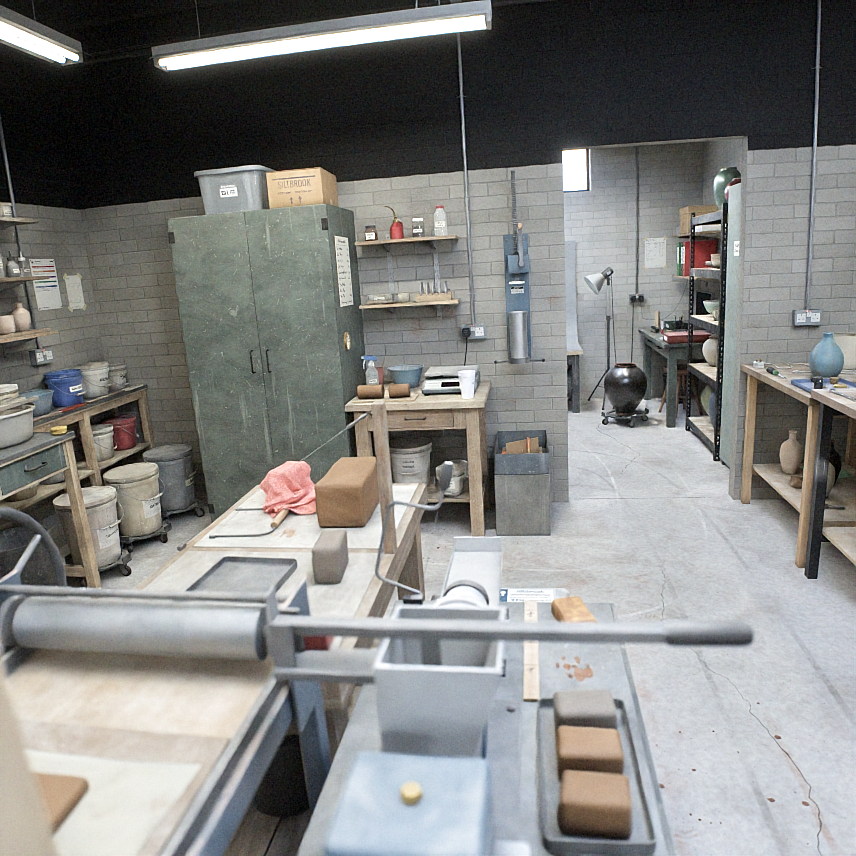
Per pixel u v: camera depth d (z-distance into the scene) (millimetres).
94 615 1080
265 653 1064
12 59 3476
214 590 1599
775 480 3496
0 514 1184
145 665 1110
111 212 4027
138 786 820
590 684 1342
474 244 3755
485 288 3808
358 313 3871
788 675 2248
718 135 3423
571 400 6888
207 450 3723
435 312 3885
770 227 3497
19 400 2986
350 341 3640
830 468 3140
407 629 842
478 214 3711
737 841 1612
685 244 5887
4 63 3419
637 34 3360
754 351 3669
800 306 3573
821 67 3265
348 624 858
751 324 3636
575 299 6696
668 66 3377
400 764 759
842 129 3323
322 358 3486
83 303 4082
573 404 6335
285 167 3803
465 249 3770
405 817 682
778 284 3562
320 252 3347
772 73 3309
